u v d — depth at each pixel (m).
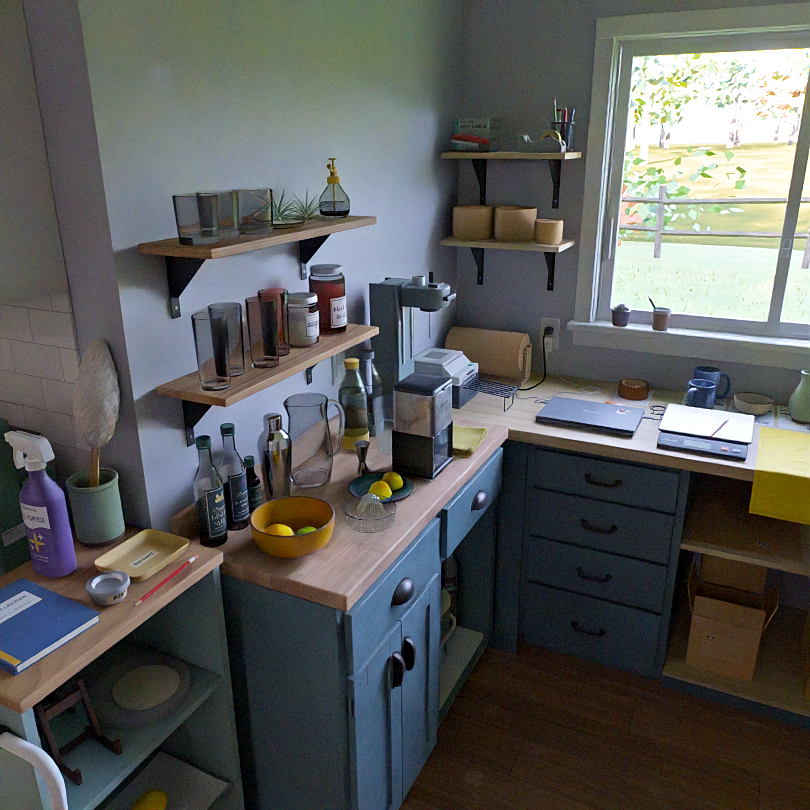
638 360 2.692
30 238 1.349
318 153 1.916
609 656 2.439
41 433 1.608
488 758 2.189
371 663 1.609
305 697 1.585
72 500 1.433
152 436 1.521
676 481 2.153
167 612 1.556
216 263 1.621
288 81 1.758
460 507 1.997
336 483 1.911
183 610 1.530
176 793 1.606
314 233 1.628
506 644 2.627
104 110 1.297
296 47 1.767
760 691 2.293
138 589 1.327
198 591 1.489
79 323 1.460
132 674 1.517
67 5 1.231
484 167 2.717
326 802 1.665
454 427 2.204
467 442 2.106
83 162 1.324
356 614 1.504
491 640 2.651
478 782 2.107
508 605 2.571
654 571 2.273
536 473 2.347
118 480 1.557
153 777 1.646
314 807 1.690
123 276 1.390
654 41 2.394
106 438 1.437
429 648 1.939
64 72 1.279
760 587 2.439
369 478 1.913
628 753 2.204
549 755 2.198
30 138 1.320
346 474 1.962
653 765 2.161
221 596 1.488
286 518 1.678
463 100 2.680
